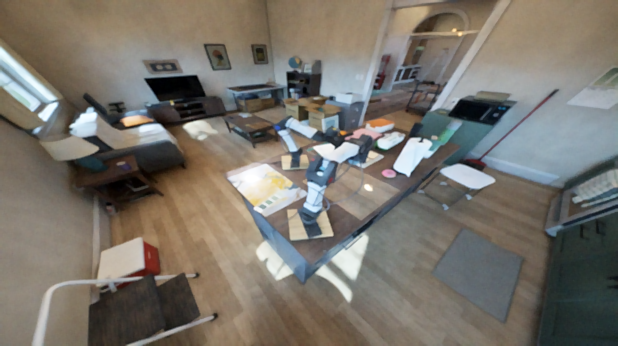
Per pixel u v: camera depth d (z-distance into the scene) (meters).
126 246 1.350
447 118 2.370
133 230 1.745
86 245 1.379
